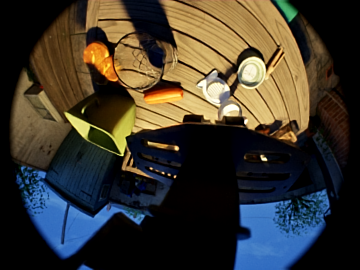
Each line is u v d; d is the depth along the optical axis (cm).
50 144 60.2
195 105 29.8
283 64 9.2
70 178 81.2
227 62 16.1
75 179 88.1
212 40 12.3
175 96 25.0
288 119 22.7
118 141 23.9
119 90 26.5
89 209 76.0
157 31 11.5
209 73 19.9
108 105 21.8
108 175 151.7
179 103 30.0
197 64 18.4
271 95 18.7
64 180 69.4
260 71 13.9
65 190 61.4
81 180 96.1
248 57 13.0
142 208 184.0
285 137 31.0
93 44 8.0
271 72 13.2
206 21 8.6
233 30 9.1
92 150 140.2
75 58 39.2
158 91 24.6
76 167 100.8
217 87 22.9
